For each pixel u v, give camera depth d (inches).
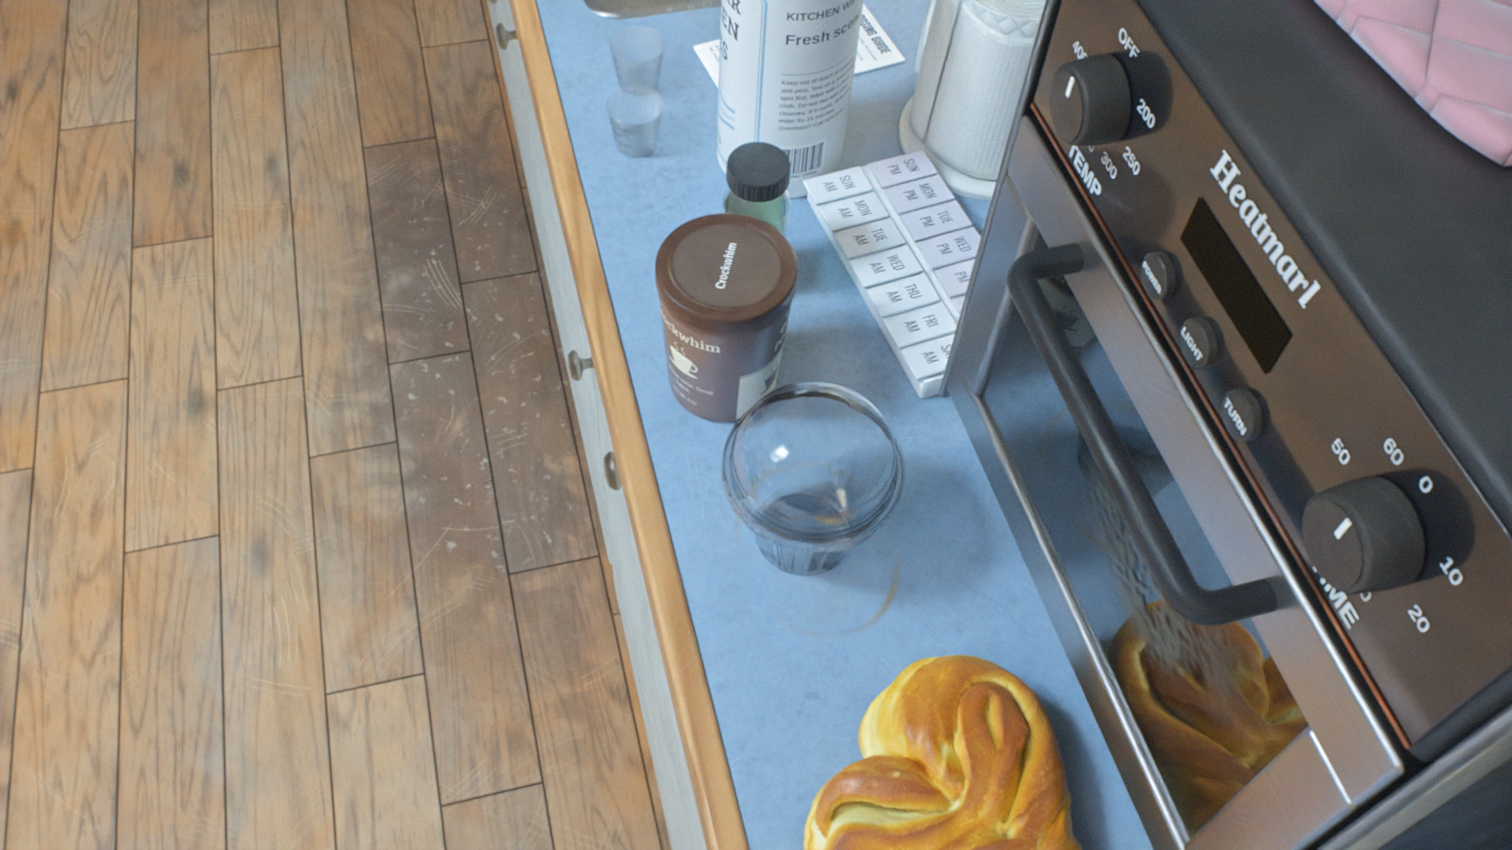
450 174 86.37
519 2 40.50
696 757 26.48
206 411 74.50
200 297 79.42
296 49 93.18
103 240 81.85
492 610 67.79
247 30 94.21
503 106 90.65
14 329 77.47
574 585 68.81
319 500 71.30
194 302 79.17
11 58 91.52
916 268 33.39
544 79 38.43
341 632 66.75
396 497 71.59
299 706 64.35
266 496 71.33
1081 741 26.99
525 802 61.94
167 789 61.69
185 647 65.95
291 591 68.02
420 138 88.28
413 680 65.36
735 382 29.84
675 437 31.10
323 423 74.31
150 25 94.14
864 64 39.23
